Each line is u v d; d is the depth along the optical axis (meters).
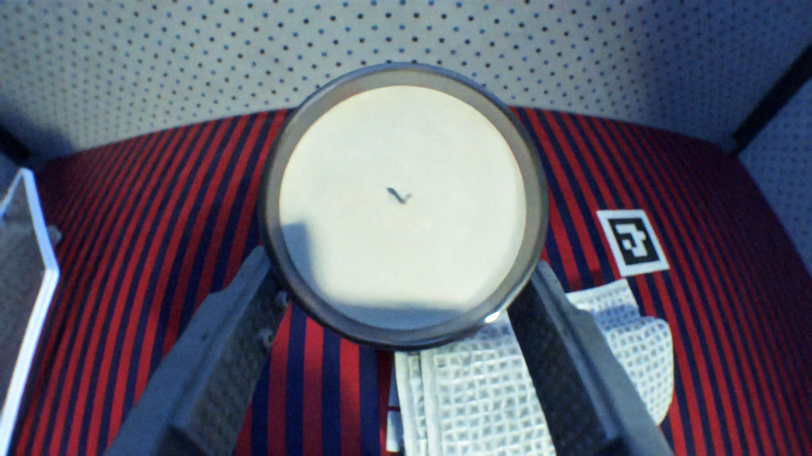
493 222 0.093
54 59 0.200
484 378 0.171
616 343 0.177
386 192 0.090
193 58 0.269
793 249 0.281
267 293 0.081
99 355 0.181
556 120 0.370
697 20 0.228
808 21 0.177
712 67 0.279
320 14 0.259
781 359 0.191
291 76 0.321
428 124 0.092
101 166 0.310
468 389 0.168
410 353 0.185
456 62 0.323
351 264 0.089
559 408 0.060
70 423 0.142
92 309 0.202
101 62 0.230
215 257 0.245
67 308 0.197
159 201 0.277
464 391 0.167
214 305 0.065
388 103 0.091
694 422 0.172
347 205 0.089
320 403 0.190
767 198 0.337
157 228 0.258
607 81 0.333
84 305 0.203
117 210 0.268
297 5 0.246
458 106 0.093
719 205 0.314
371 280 0.089
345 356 0.210
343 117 0.090
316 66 0.314
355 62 0.316
